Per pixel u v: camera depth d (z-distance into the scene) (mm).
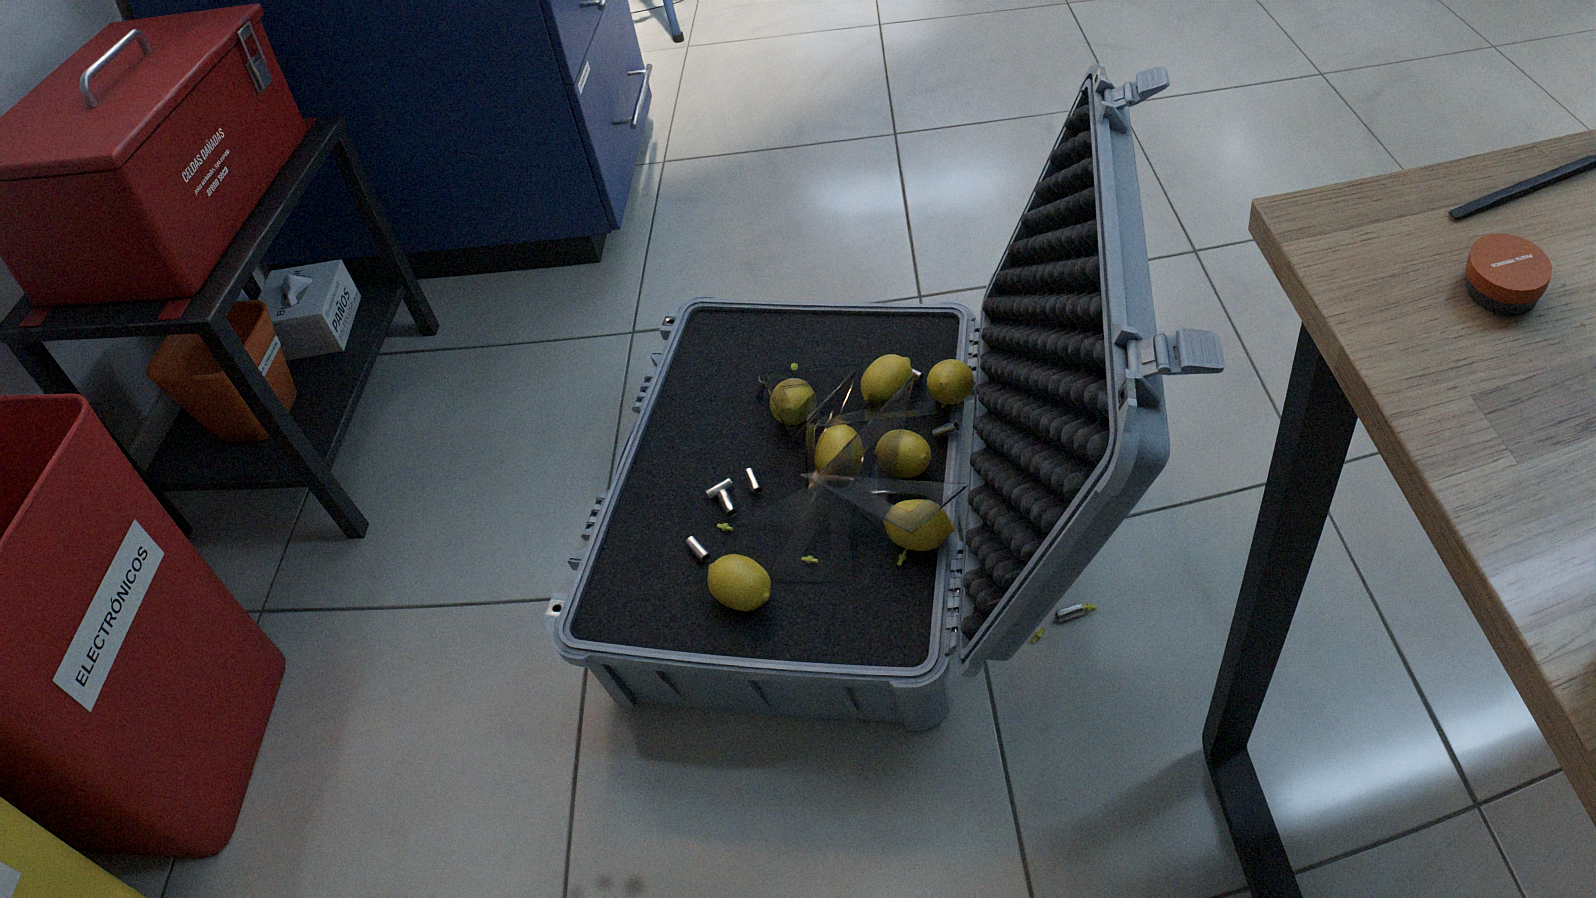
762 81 2031
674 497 967
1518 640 302
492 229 1432
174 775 629
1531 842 725
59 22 1002
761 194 1691
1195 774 824
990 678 925
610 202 1459
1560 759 274
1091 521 647
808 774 823
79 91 852
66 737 527
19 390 836
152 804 594
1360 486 1133
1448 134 1815
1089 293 832
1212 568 1043
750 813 782
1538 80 1977
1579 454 372
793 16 2292
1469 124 1842
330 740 786
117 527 658
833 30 2228
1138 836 770
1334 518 1094
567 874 709
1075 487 667
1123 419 626
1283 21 2235
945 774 829
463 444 1171
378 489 1088
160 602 686
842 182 1724
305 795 728
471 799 759
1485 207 523
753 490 978
